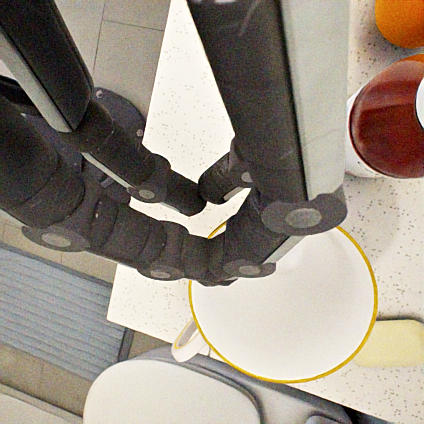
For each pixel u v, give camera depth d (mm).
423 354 212
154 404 737
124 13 1098
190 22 226
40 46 74
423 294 217
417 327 211
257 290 208
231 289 193
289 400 721
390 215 215
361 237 221
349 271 149
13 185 62
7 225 1308
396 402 230
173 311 257
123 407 756
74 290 1265
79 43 1145
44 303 1304
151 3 1074
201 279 103
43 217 71
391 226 216
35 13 70
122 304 266
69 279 1263
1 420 1227
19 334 1351
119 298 266
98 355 1282
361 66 207
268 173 51
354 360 224
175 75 233
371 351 218
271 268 89
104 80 1143
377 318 225
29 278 1303
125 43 1110
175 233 100
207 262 99
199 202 134
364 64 207
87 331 1277
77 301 1270
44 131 1044
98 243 83
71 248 85
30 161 63
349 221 221
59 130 96
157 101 238
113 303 268
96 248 84
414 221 212
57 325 1304
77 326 1285
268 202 60
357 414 839
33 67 77
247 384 737
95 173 1043
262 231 72
